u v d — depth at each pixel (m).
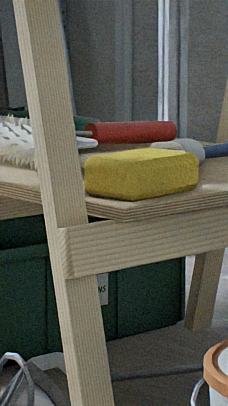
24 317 1.579
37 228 1.879
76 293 1.164
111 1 3.500
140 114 3.504
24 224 1.861
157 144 1.344
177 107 2.191
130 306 1.702
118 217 1.170
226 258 2.205
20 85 3.487
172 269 1.747
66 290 1.158
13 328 1.570
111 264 1.176
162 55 2.181
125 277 1.688
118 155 1.231
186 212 1.245
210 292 1.733
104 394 1.176
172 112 2.180
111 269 1.175
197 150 1.366
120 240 1.185
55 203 1.156
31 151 1.369
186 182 1.238
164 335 1.721
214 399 1.010
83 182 1.308
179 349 1.655
